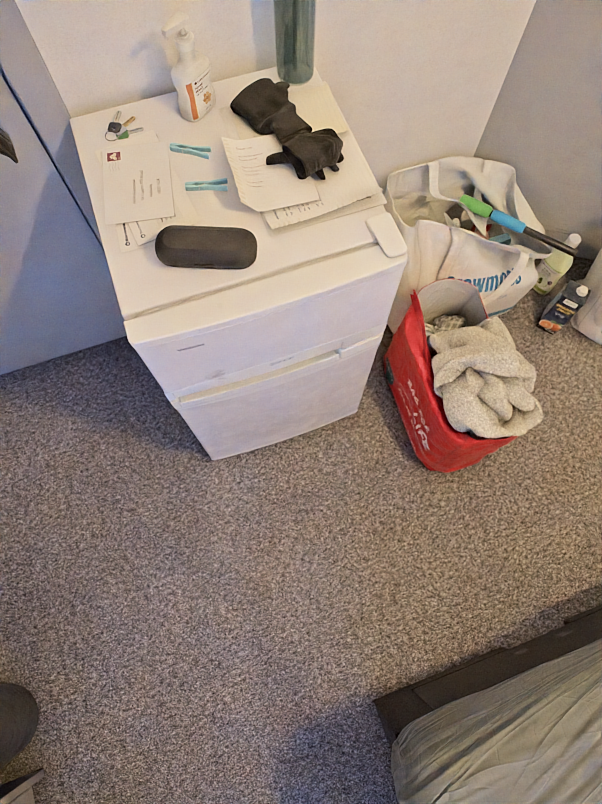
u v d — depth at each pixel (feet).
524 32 3.947
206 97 3.040
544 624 4.869
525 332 5.828
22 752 4.459
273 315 2.815
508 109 4.580
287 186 2.933
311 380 3.949
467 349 4.309
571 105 4.408
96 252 4.359
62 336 5.284
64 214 3.874
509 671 3.872
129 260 2.807
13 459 5.270
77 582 4.911
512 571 5.016
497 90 4.223
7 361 5.343
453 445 4.378
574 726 2.745
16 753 4.198
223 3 2.888
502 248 4.796
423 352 4.508
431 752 2.806
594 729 2.728
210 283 2.771
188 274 2.786
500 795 2.625
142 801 4.364
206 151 3.042
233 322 2.735
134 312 2.717
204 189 2.952
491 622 4.867
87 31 2.775
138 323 2.682
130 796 4.374
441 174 4.876
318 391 4.247
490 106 4.366
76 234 4.097
